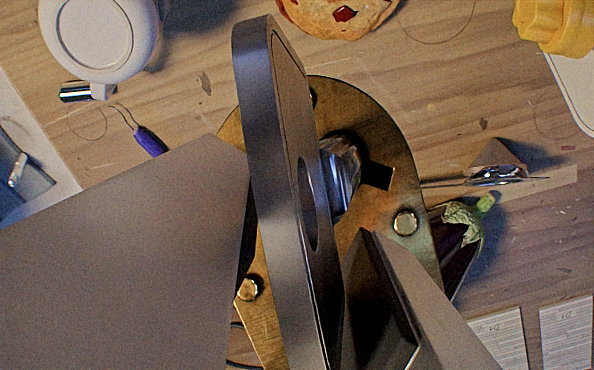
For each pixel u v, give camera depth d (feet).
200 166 0.214
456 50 1.547
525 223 1.945
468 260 1.765
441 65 1.577
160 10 1.246
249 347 2.409
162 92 1.645
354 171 0.288
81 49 1.233
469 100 1.645
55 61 1.579
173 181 0.182
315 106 0.383
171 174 0.187
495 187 1.846
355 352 0.221
